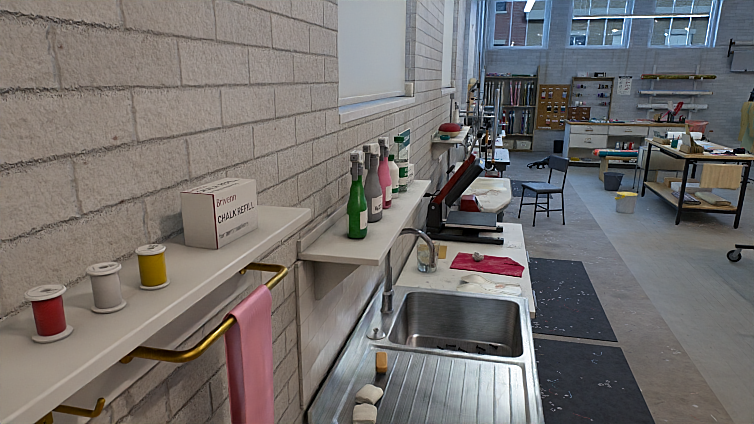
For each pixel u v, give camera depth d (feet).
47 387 1.234
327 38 4.352
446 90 14.669
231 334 2.389
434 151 12.178
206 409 2.799
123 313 1.621
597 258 17.180
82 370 1.321
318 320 4.487
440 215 10.842
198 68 2.512
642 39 38.664
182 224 2.467
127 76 2.035
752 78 37.718
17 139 1.584
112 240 2.013
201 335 2.699
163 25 2.231
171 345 2.332
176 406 2.517
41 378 1.270
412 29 8.838
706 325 12.546
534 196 26.073
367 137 5.951
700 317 12.966
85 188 1.862
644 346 11.546
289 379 4.000
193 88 2.482
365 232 4.328
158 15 2.195
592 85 40.261
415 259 9.174
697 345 11.602
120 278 1.901
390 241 4.256
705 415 9.188
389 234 4.440
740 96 38.188
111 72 1.950
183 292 1.780
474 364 5.380
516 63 41.096
